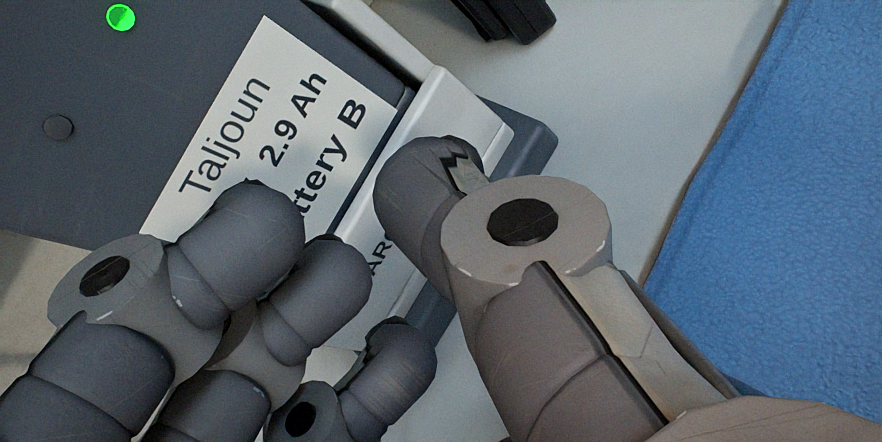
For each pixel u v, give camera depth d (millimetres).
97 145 138
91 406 60
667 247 191
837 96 174
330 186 192
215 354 84
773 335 165
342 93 179
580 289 51
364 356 101
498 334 51
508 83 270
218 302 73
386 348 99
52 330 320
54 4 120
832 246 164
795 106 181
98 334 63
